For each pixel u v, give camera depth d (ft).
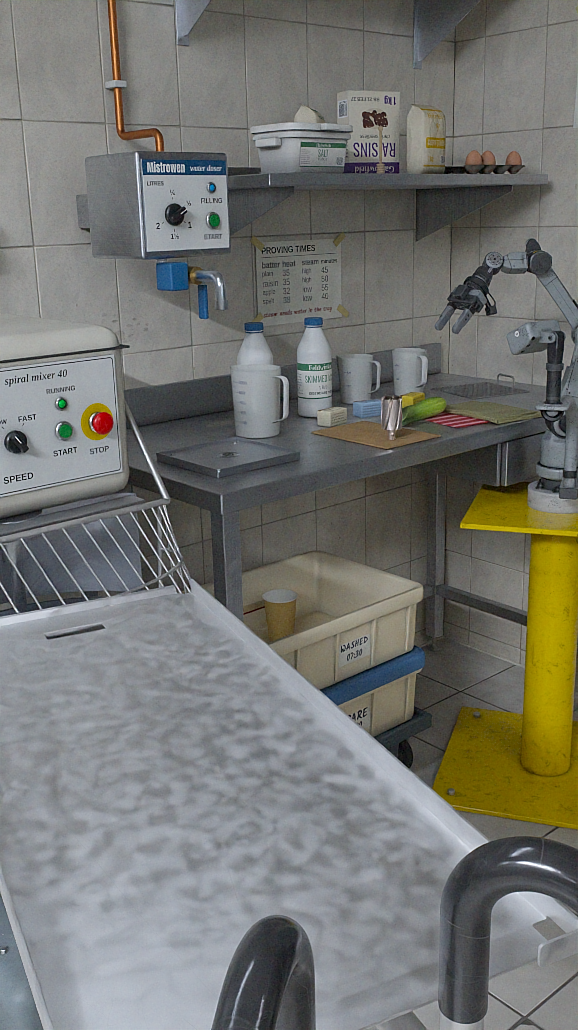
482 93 9.324
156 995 2.097
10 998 4.553
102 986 2.126
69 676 3.568
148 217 6.362
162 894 2.409
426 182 7.793
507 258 7.258
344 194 8.920
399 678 8.007
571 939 2.150
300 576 8.822
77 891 2.428
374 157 8.227
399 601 7.826
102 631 3.948
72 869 2.510
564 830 7.632
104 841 2.619
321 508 9.520
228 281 8.287
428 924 2.284
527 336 6.413
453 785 8.186
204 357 8.282
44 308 7.272
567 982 6.148
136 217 6.363
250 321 8.519
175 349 8.081
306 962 1.689
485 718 9.245
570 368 7.475
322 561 8.860
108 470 5.581
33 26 6.813
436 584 10.535
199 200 6.584
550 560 7.769
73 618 4.084
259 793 2.817
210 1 7.242
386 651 7.937
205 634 3.893
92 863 2.532
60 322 5.699
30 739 3.143
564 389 7.499
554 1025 5.820
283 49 8.186
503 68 9.101
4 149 6.852
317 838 2.608
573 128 8.699
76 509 5.461
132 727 3.200
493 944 2.216
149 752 3.048
